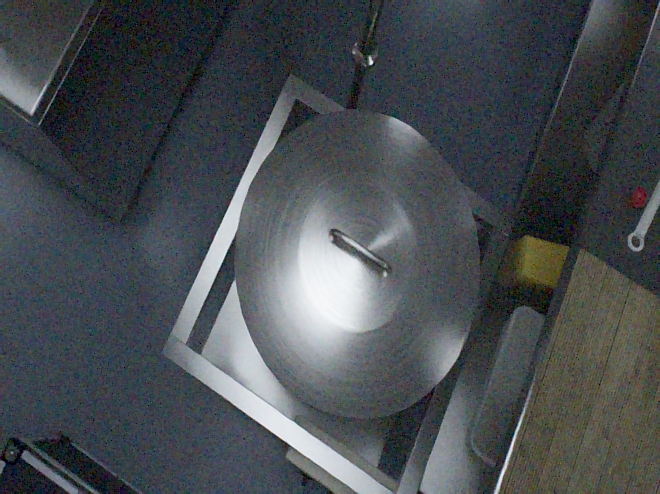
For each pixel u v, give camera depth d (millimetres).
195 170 2059
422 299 999
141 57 1570
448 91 2131
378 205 1025
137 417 1904
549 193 1840
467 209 1039
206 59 2136
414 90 2129
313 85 2126
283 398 1769
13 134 1590
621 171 1167
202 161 2065
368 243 1011
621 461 1063
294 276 1001
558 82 2146
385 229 1017
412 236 1016
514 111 2122
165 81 1784
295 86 1325
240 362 1786
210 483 1871
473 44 2167
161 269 1993
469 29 2178
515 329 1757
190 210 2032
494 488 1056
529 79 2146
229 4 2178
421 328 992
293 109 1340
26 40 1237
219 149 2075
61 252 1997
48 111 1256
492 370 1627
